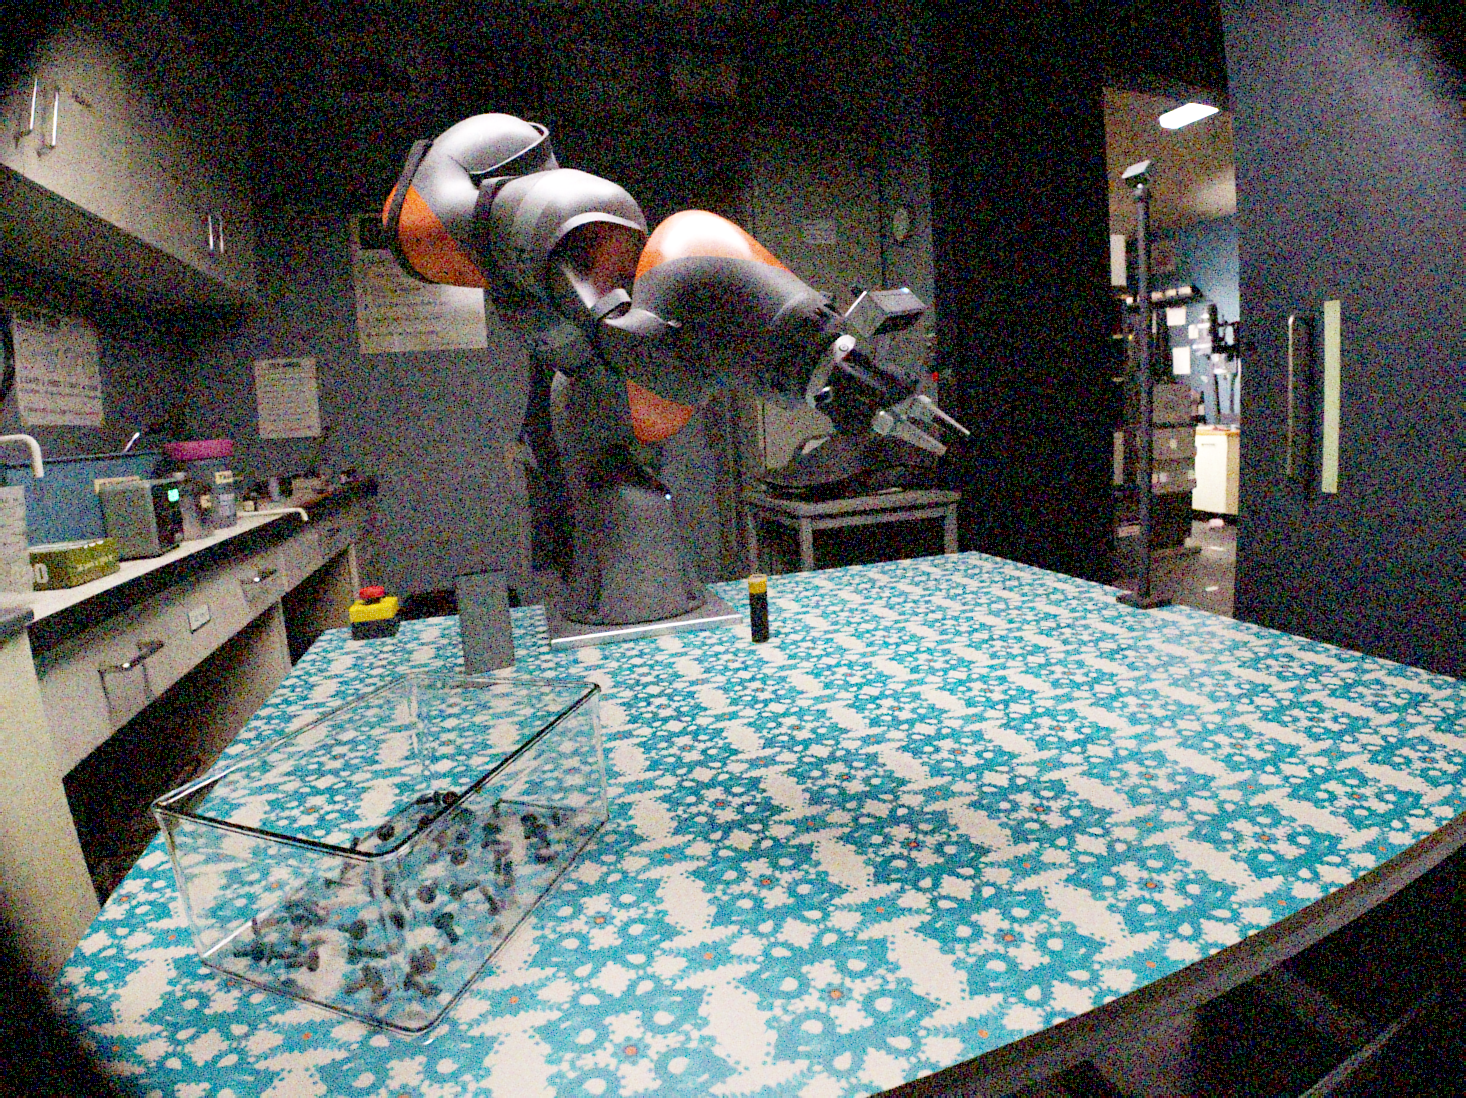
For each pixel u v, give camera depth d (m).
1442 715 0.651
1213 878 0.468
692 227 0.625
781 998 0.401
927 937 0.444
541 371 2.622
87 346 1.692
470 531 2.679
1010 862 0.514
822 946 0.443
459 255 0.762
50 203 1.090
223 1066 0.341
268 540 1.377
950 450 2.060
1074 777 0.627
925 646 1.007
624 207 0.708
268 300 2.386
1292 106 1.046
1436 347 0.899
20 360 1.391
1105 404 2.228
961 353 2.059
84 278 1.620
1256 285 1.163
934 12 1.886
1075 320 2.160
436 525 2.640
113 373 1.830
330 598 2.141
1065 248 2.122
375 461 2.554
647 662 1.005
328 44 2.334
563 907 0.493
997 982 0.400
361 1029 0.379
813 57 2.764
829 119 2.700
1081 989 0.386
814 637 1.075
